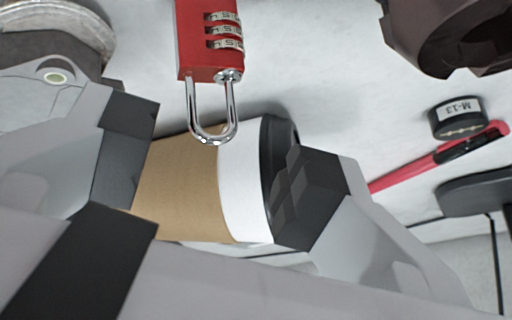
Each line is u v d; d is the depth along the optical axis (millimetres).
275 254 638
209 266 51
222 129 223
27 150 66
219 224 212
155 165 219
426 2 113
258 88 211
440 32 116
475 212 487
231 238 219
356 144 292
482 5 107
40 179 62
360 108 244
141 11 154
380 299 57
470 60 143
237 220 210
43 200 61
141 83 195
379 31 181
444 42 120
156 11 155
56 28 137
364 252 87
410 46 124
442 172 374
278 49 184
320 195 90
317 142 281
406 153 320
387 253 83
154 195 216
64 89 144
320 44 184
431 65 131
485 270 716
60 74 136
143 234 51
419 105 249
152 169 219
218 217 210
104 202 89
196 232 220
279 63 193
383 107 246
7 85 138
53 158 70
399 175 346
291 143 208
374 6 166
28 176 62
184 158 215
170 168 215
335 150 298
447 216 489
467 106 241
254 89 211
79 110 80
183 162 214
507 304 694
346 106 239
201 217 212
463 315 61
